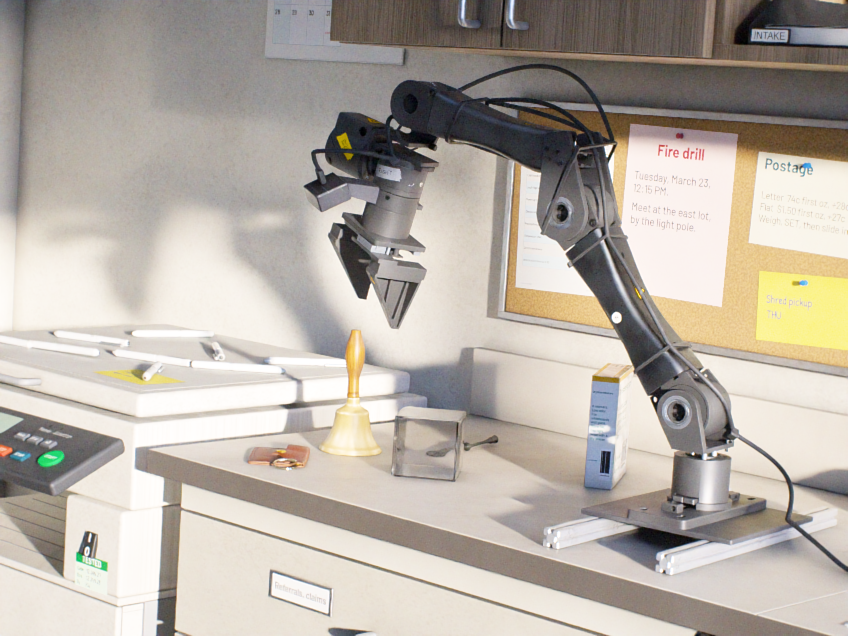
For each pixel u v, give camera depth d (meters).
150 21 3.495
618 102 2.784
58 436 2.657
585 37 2.372
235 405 2.720
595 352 2.829
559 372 2.851
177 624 2.574
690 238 2.692
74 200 3.669
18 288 3.802
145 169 3.521
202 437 2.679
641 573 2.041
